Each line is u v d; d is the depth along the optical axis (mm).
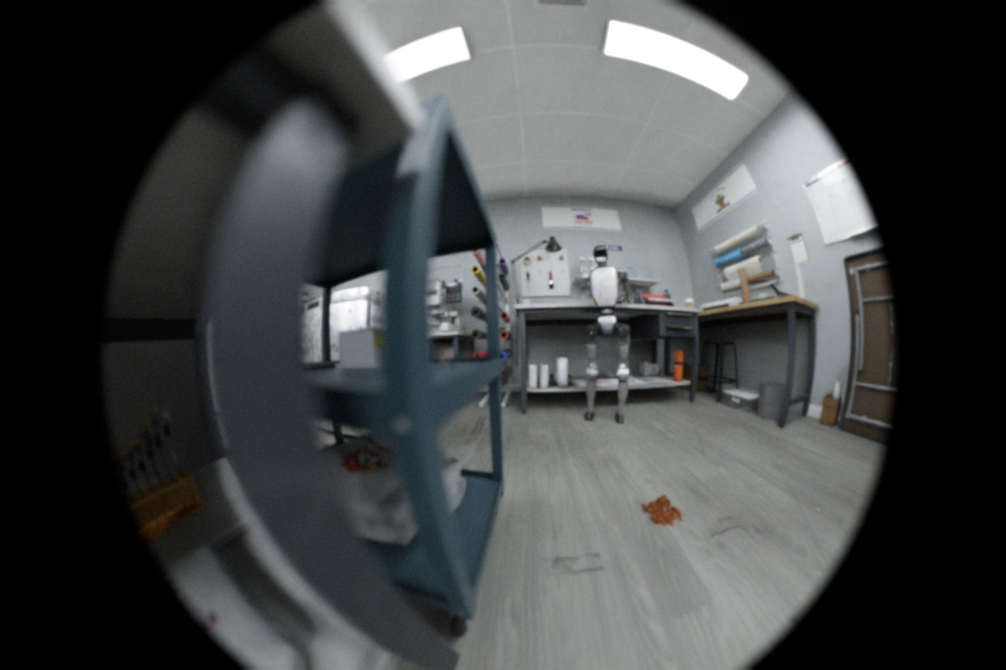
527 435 1138
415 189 110
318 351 939
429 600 154
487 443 1053
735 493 298
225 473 190
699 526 273
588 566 294
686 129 553
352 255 441
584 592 225
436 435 144
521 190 1979
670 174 1168
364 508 220
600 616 156
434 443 140
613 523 415
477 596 242
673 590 144
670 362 1964
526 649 115
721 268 1244
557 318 2036
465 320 2372
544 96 698
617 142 1021
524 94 697
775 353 698
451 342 2422
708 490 382
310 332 946
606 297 1154
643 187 1533
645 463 676
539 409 1623
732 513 240
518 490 647
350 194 222
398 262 115
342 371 339
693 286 1784
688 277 1815
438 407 153
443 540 129
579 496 573
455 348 1725
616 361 2101
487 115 912
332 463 288
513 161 1490
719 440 633
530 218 2139
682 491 438
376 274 2566
